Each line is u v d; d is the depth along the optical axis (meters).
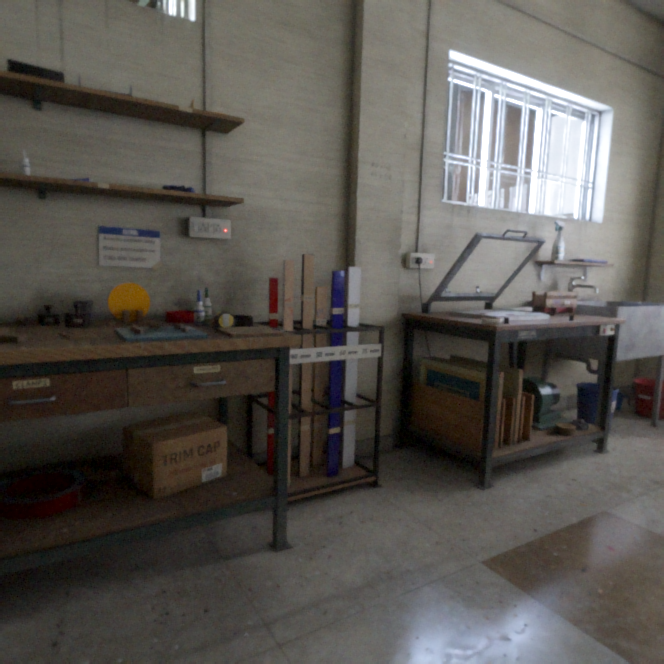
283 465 1.762
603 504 2.231
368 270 2.578
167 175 2.070
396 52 2.496
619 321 2.760
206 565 1.690
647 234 4.133
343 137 2.489
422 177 2.777
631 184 3.910
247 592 1.556
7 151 1.773
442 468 2.590
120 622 1.409
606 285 3.908
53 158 1.850
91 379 1.398
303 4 2.288
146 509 1.604
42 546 1.393
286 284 2.075
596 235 3.749
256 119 2.241
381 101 2.487
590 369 3.441
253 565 1.698
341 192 2.524
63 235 1.899
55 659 1.271
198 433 1.767
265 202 2.315
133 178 2.003
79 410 1.391
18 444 1.910
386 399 2.757
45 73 1.670
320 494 2.250
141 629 1.385
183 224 2.130
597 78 3.509
